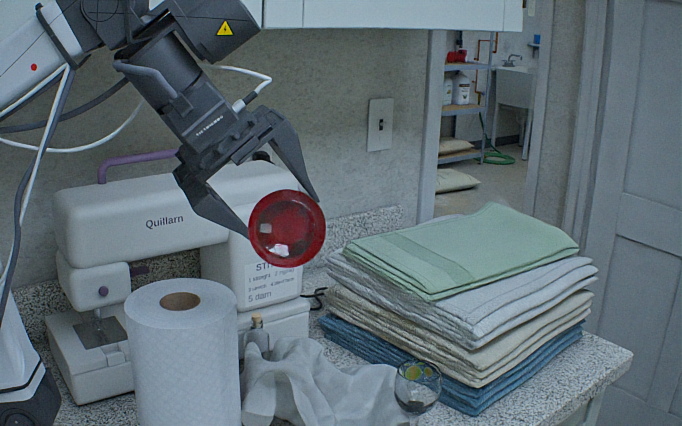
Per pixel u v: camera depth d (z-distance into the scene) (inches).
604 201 79.89
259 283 38.73
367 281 38.75
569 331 41.58
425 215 60.33
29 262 38.57
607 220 79.96
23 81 20.37
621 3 72.45
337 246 53.93
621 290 80.29
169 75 20.84
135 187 35.06
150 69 17.65
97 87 38.55
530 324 36.40
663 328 75.72
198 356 25.36
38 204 38.05
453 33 235.68
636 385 79.97
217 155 21.98
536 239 41.02
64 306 40.02
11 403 23.89
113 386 33.86
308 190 23.28
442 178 200.50
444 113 218.54
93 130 39.16
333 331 41.52
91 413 32.87
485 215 45.28
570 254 40.68
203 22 20.35
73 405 33.36
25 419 24.08
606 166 78.79
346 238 54.33
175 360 25.10
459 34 236.30
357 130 53.01
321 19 32.72
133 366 26.35
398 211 57.41
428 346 35.50
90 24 19.73
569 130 90.06
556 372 38.78
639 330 78.74
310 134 50.12
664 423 76.19
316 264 53.01
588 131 81.47
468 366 33.68
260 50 45.27
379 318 38.41
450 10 38.36
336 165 52.62
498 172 228.19
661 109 71.58
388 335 38.02
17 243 21.63
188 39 20.75
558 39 88.57
